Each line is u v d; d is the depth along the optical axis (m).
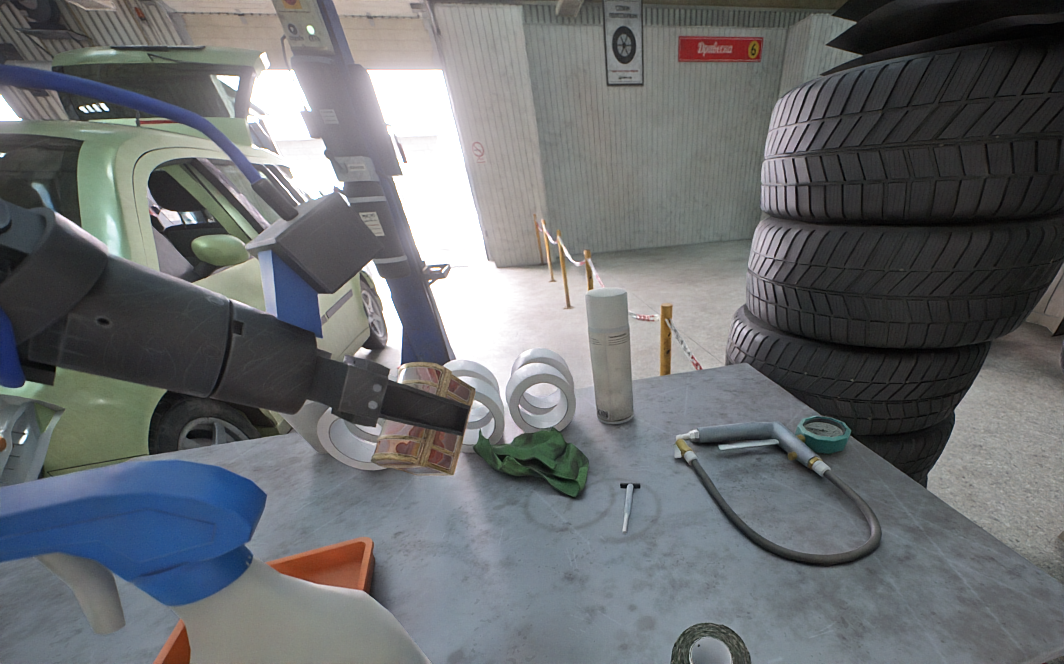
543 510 0.488
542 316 4.257
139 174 1.585
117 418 1.193
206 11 5.051
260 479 0.570
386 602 0.388
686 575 0.398
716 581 0.391
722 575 0.396
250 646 0.186
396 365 3.248
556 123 6.509
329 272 0.215
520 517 0.479
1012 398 2.326
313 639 0.198
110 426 1.175
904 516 0.451
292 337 0.219
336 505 0.514
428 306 2.373
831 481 0.486
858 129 0.763
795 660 0.324
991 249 0.780
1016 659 0.316
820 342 1.028
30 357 0.162
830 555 0.397
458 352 3.438
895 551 0.411
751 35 6.487
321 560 0.412
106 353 0.170
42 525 0.130
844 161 0.801
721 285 5.061
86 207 1.380
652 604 0.373
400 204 2.160
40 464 0.999
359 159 1.772
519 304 4.738
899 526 0.439
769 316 1.092
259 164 2.504
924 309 0.857
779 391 0.722
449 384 0.305
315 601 0.202
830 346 1.010
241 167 0.193
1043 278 0.849
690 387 0.753
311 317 0.230
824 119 0.807
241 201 2.104
